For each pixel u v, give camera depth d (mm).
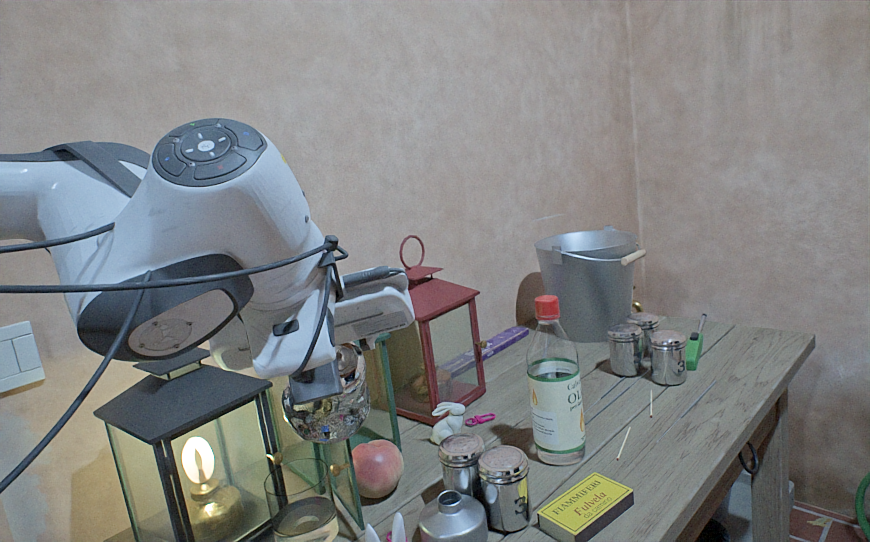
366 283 526
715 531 1249
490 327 1407
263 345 449
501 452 723
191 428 668
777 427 1166
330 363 503
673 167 1828
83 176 403
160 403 666
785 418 1185
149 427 641
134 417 671
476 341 1068
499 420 990
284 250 407
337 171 1064
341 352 597
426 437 966
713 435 858
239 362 561
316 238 457
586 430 920
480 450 743
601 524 686
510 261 1452
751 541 1557
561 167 1597
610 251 1222
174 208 350
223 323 402
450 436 782
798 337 1167
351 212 1092
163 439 643
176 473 655
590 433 909
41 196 399
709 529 1261
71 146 405
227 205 356
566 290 1271
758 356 1104
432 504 715
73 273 364
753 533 1254
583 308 1266
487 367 1228
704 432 869
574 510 697
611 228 1398
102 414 711
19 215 399
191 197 345
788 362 1062
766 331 1219
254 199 365
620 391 1037
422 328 957
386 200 1152
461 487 741
